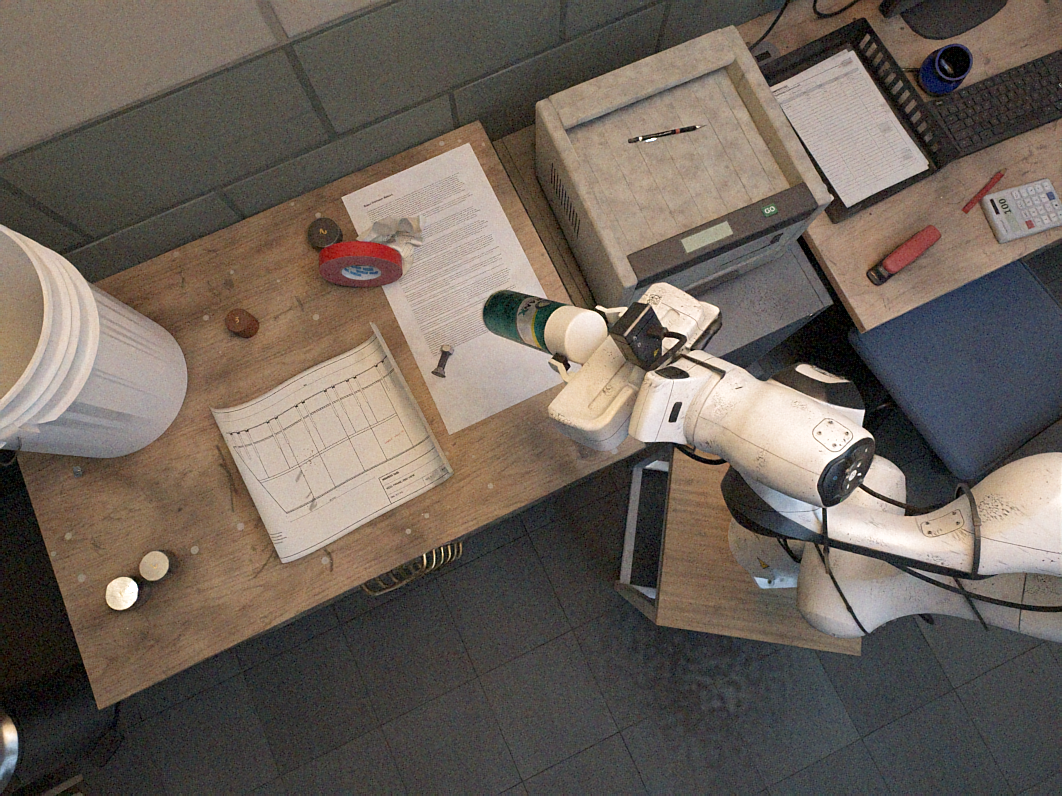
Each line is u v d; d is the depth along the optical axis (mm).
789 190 1059
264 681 1811
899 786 1751
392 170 1227
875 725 1779
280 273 1190
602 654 1818
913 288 1239
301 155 1131
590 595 1848
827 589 834
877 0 1358
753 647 1818
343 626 1836
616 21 1176
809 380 585
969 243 1256
